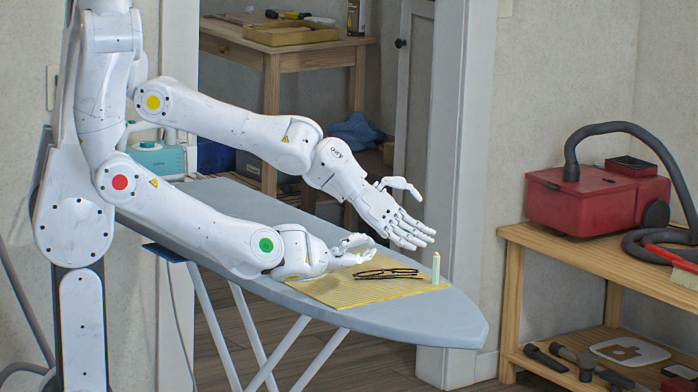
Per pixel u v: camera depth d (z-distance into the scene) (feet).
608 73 18.154
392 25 21.609
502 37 17.157
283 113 23.776
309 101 23.248
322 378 18.001
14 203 14.407
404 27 18.931
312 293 11.611
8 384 14.785
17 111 14.220
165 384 15.686
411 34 18.877
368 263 12.262
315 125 11.734
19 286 13.397
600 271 16.527
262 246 10.776
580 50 17.833
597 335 18.570
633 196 17.368
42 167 11.530
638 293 18.773
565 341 18.363
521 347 18.148
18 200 14.423
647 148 18.389
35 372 14.041
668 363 17.852
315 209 21.509
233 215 13.222
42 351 13.642
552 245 17.156
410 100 19.056
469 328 11.120
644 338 18.532
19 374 14.826
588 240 17.359
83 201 11.135
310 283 11.803
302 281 11.836
